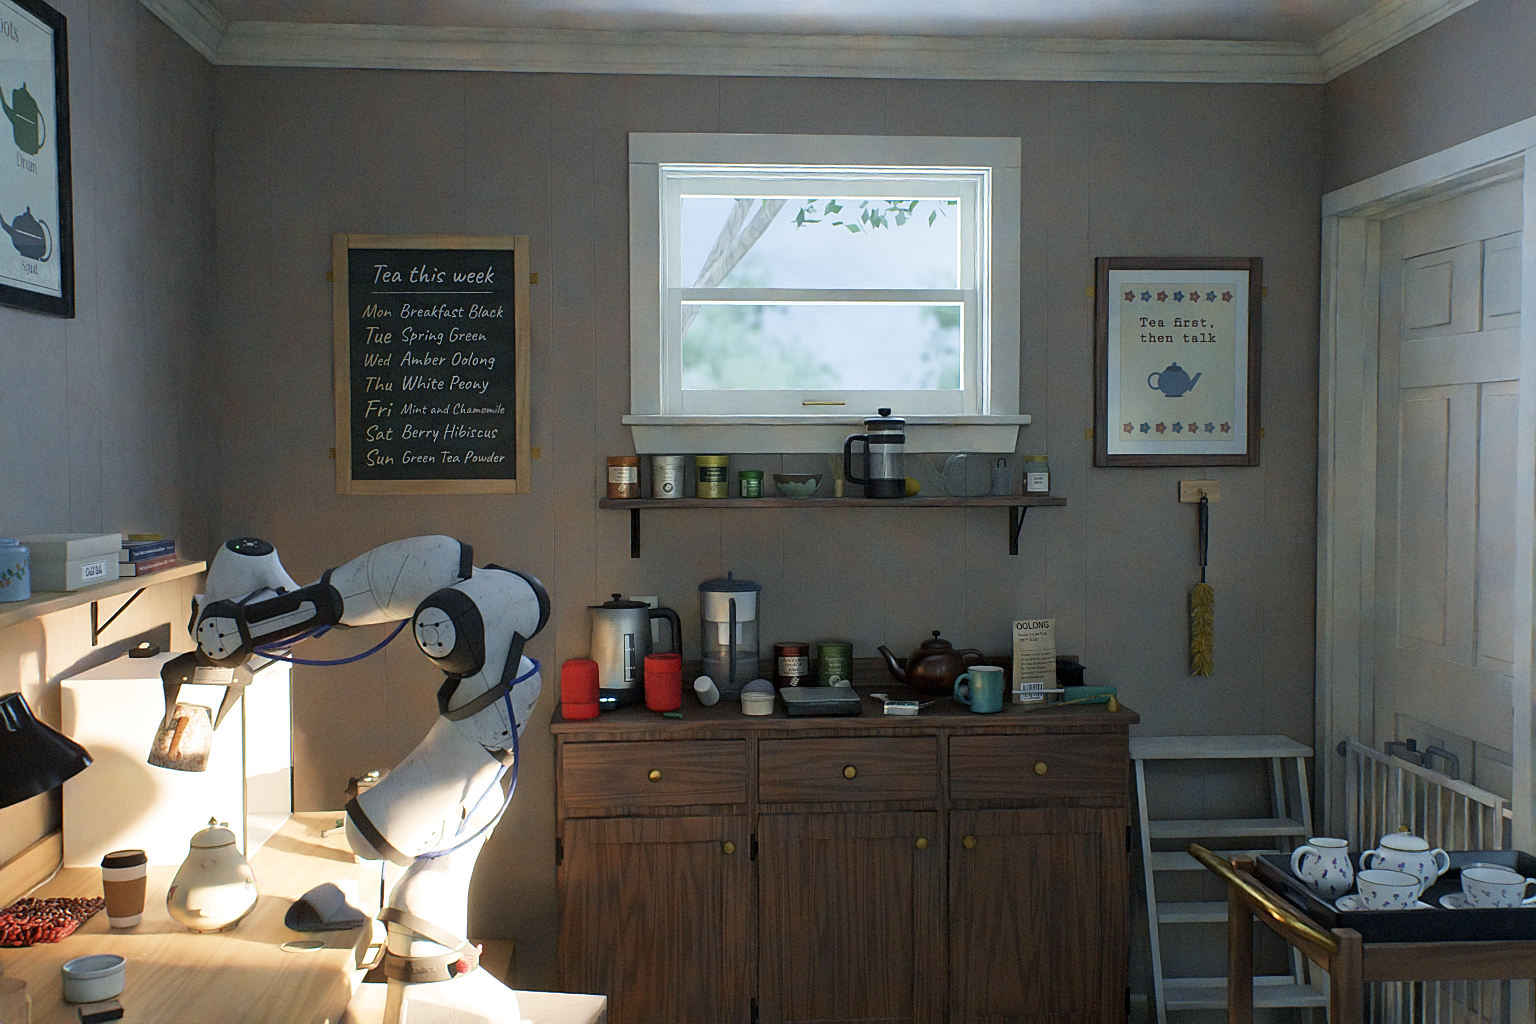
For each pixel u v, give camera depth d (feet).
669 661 10.980
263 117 11.705
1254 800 12.550
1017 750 10.925
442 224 11.843
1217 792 12.523
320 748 11.933
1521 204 10.171
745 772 10.778
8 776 6.004
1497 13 9.863
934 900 10.922
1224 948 12.581
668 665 10.979
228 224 11.717
